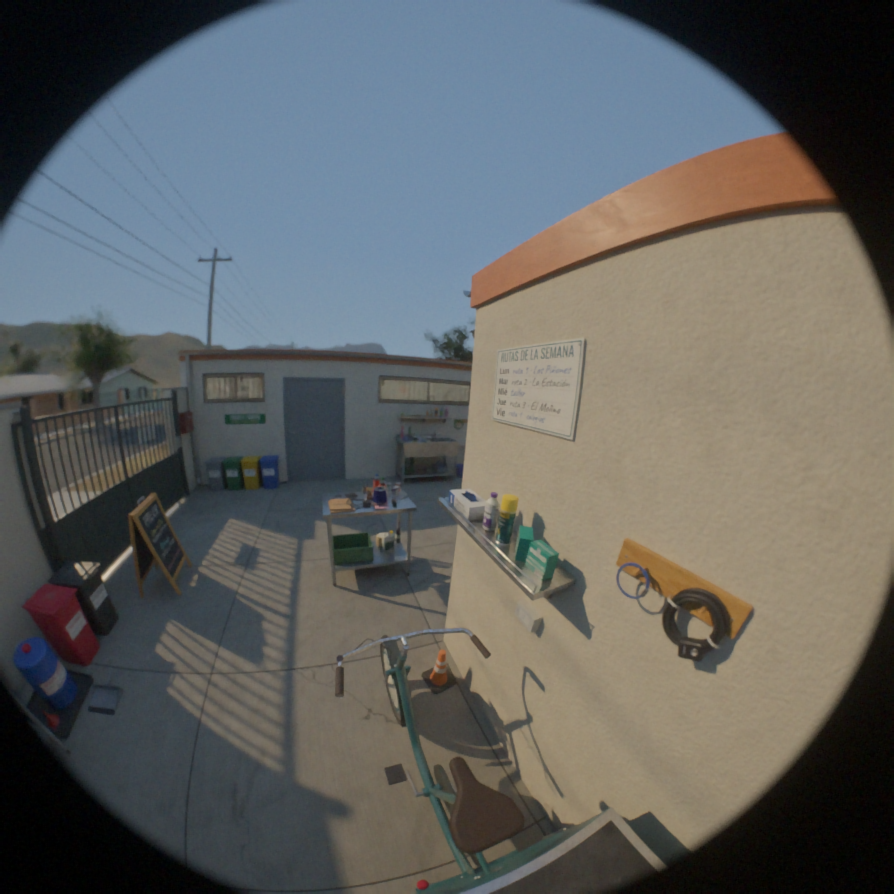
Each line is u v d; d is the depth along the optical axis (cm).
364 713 131.1
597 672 68.7
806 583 23.6
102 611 126.7
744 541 37.4
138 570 172.4
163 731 82.4
